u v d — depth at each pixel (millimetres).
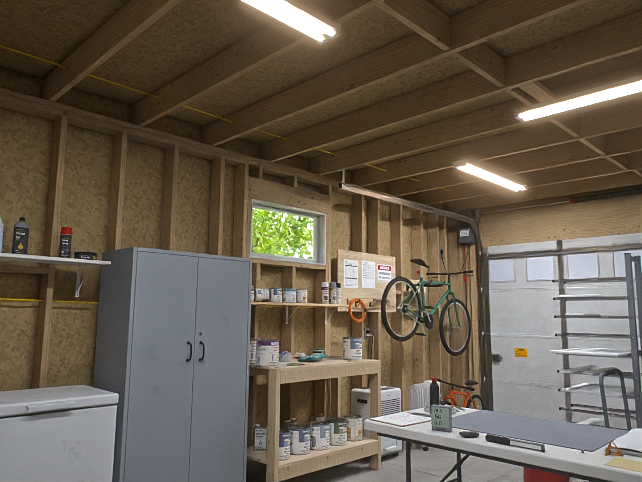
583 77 3346
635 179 5285
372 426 2679
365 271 5366
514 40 2906
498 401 6120
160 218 3962
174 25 2791
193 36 2900
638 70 3146
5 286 3188
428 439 2442
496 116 3777
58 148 3360
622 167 4733
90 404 2793
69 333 3424
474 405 5882
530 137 4212
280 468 3654
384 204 5953
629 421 3615
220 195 4202
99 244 3617
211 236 4222
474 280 6553
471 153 4576
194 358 3379
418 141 4244
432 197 6261
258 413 4436
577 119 3935
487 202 6411
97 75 3389
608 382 5327
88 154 3621
